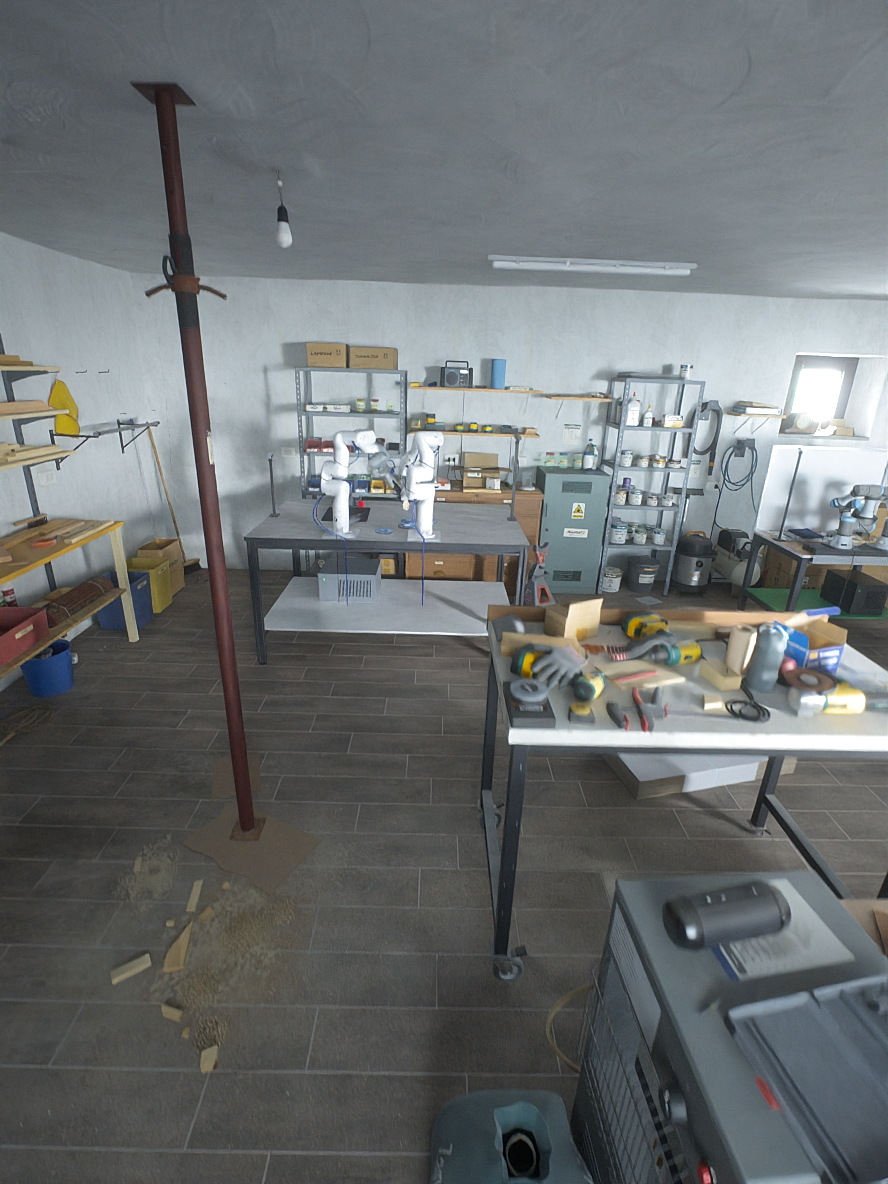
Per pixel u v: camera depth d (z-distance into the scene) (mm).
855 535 4443
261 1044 1596
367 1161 1363
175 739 2893
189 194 2408
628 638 1937
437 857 2244
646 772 2608
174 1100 1464
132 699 3223
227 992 1728
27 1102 1445
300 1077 1524
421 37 1219
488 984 1778
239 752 2179
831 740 1437
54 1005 1671
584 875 2183
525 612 2027
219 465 5016
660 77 1344
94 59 1320
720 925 944
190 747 2837
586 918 2009
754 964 956
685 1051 841
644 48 1226
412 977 1792
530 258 3366
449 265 3737
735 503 5174
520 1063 1573
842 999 901
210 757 2770
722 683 1619
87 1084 1489
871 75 1279
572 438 4953
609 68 1315
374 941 1902
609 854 2284
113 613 3994
